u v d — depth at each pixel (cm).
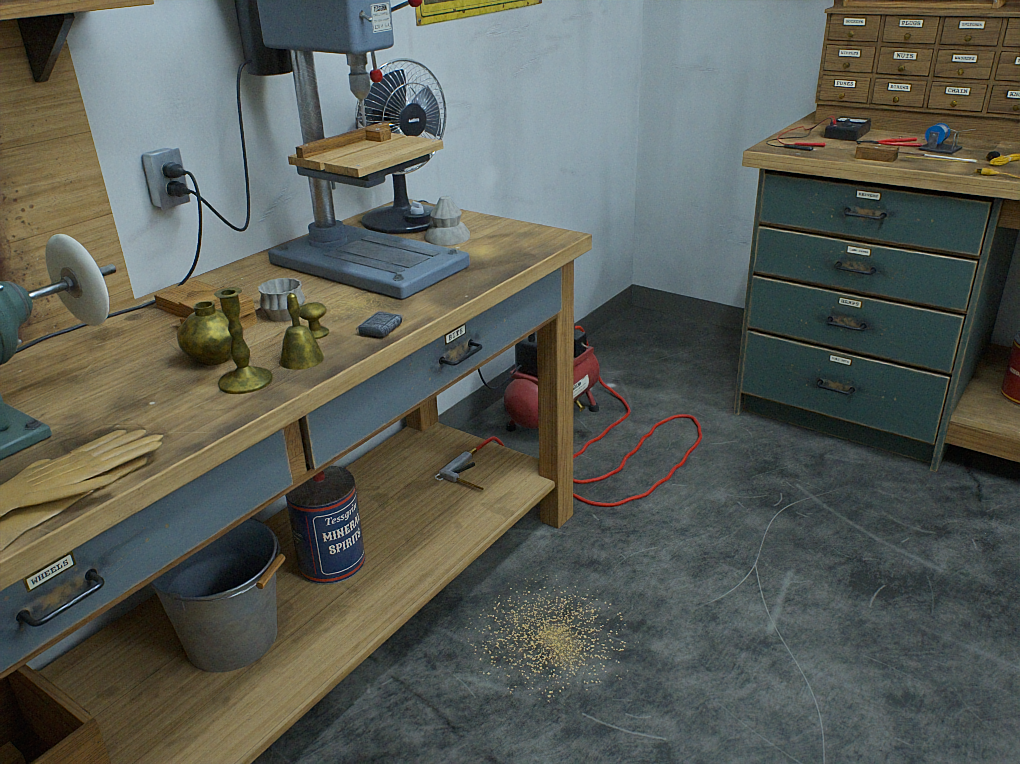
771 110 314.6
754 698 193.2
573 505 256.9
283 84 202.7
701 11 315.1
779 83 309.3
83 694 180.3
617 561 234.4
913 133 266.6
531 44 276.4
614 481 266.8
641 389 316.7
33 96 157.4
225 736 169.7
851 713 189.0
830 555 233.9
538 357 225.2
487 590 226.2
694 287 361.9
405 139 189.4
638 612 217.4
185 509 134.3
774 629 211.0
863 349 261.9
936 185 230.0
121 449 126.9
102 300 139.2
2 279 160.9
